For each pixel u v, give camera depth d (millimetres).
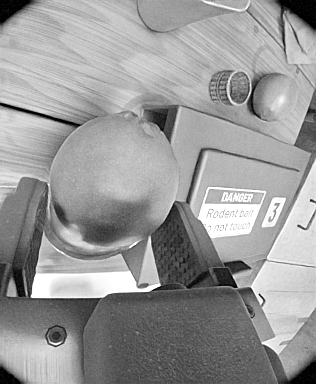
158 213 88
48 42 163
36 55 163
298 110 361
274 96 250
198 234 95
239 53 256
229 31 237
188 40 219
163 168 83
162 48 210
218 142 190
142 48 201
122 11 178
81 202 75
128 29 188
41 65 168
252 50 263
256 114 312
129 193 76
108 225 80
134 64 205
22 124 179
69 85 185
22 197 72
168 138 174
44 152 198
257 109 276
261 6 240
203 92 254
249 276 832
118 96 210
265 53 275
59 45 168
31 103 176
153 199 82
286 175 252
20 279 57
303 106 364
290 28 265
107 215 77
